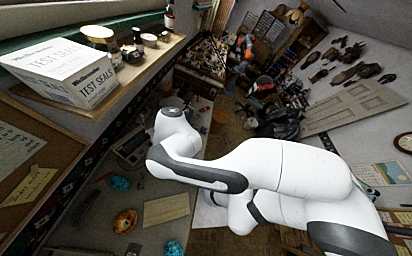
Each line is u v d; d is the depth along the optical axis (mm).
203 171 181
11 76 169
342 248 121
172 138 274
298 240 1194
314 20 1902
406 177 821
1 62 122
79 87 170
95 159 466
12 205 212
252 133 2382
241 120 2474
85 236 365
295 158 156
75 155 348
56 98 182
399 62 1047
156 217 476
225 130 2119
